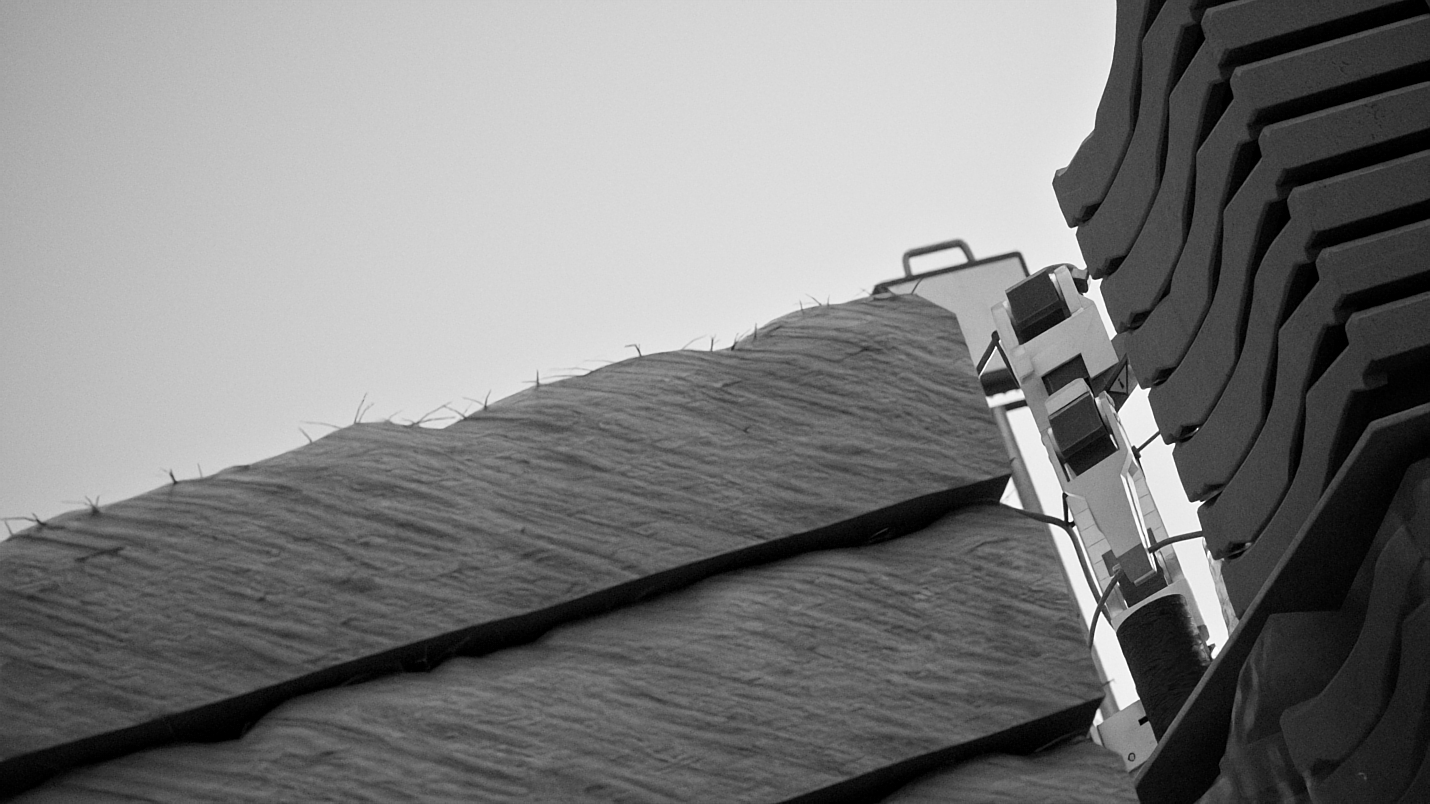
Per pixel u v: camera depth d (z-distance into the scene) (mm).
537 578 968
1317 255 1118
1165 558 1522
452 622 950
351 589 949
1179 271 1227
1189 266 1216
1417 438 1077
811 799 949
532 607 962
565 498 984
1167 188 1221
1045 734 992
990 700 974
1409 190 1127
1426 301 1101
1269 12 1158
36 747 900
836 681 964
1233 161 1161
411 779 916
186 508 955
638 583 976
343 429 990
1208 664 1320
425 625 948
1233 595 1239
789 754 947
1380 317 1092
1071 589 3038
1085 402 1407
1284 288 1139
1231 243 1175
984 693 974
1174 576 1522
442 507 971
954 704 970
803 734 952
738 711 953
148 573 940
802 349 1034
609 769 933
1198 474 1249
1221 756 1353
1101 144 1273
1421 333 1092
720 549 984
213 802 902
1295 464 1165
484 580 961
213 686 924
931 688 971
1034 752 1004
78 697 912
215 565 946
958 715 968
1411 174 1131
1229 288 1185
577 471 989
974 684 976
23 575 929
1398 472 1102
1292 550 1132
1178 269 1227
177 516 952
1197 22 1167
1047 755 975
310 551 953
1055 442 1411
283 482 964
